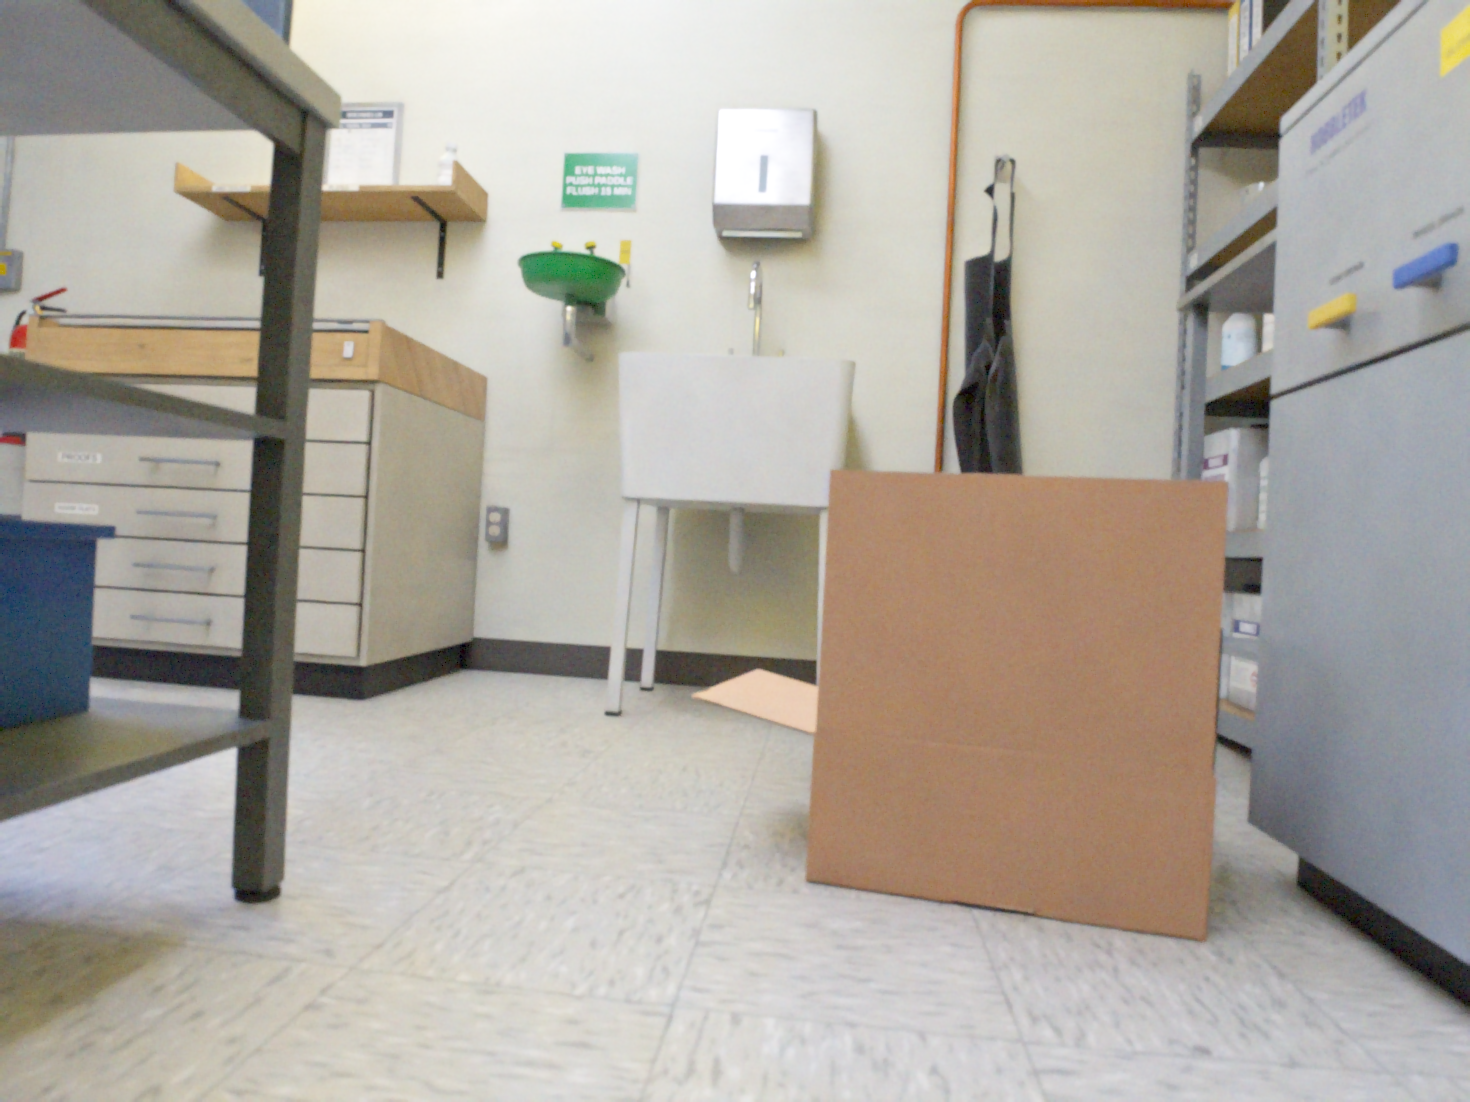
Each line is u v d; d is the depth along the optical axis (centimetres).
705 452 214.9
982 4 264.1
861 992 86.0
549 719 210.7
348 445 214.7
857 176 270.3
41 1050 67.5
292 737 177.1
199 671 224.9
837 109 271.1
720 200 261.5
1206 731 101.2
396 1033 74.0
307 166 98.6
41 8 79.3
